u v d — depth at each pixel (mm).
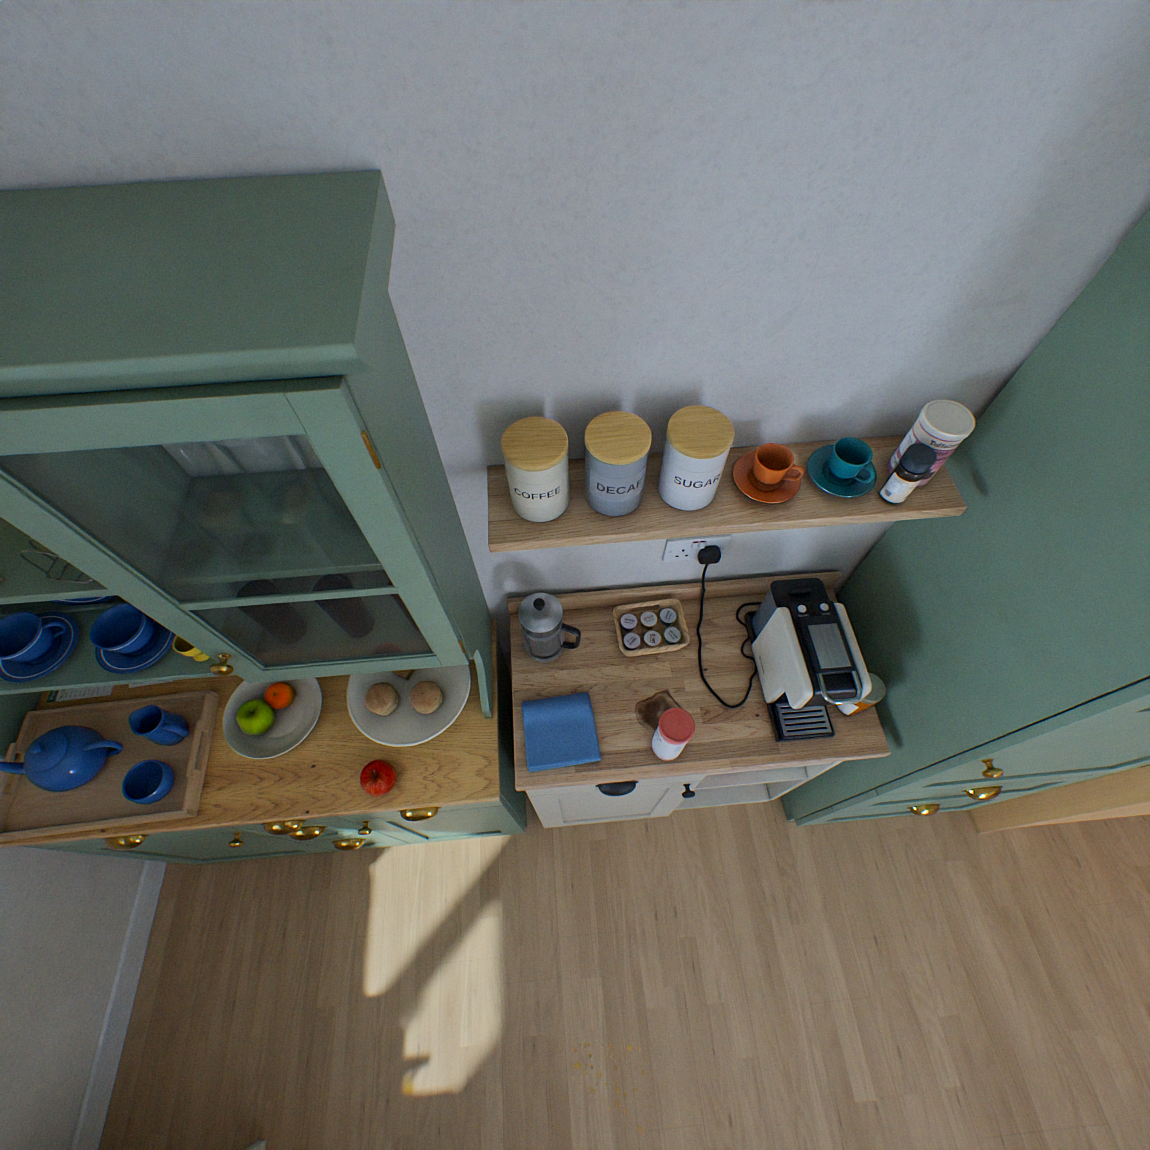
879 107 589
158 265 506
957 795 1622
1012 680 959
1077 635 832
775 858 1978
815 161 628
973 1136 1624
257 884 1951
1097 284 761
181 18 487
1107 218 713
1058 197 685
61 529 639
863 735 1286
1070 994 1783
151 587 763
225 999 1794
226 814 1253
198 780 1270
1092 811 1557
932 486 969
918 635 1201
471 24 507
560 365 833
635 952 1846
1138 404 721
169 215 546
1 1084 1388
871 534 1321
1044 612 885
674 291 747
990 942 1852
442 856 1989
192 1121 1653
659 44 530
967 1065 1701
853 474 934
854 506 950
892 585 1280
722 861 1974
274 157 580
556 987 1803
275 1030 1755
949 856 1976
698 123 587
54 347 453
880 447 1013
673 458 863
